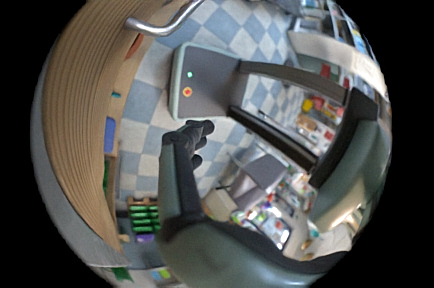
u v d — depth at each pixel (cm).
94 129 6.7
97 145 8.3
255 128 63.8
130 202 97.9
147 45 40.1
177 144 5.6
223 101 76.2
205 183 170.2
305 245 83.4
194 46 47.8
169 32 5.5
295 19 78.9
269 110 160.8
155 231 91.3
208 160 143.2
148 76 64.6
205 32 64.9
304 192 493.5
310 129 225.5
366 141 6.8
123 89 45.4
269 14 71.1
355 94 13.2
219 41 74.1
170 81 65.2
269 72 49.3
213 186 189.8
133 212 93.4
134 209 97.1
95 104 5.6
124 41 5.5
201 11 51.9
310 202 397.7
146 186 111.6
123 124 70.2
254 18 70.4
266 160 148.4
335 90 22.9
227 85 71.0
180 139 6.1
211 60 56.7
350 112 16.9
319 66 110.0
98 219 5.2
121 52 6.5
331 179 21.6
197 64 54.4
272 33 89.5
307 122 234.5
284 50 113.4
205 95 67.1
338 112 78.6
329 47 56.6
